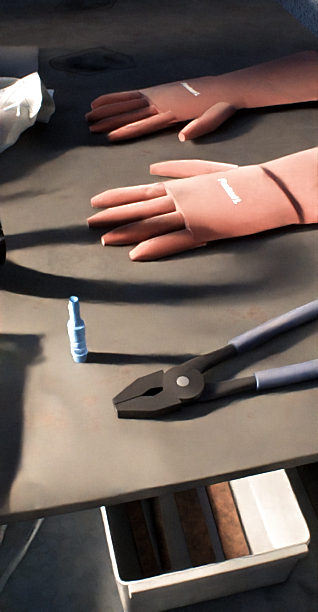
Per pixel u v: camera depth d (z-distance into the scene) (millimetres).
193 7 983
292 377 443
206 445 414
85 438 417
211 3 998
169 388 435
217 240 563
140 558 990
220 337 481
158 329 487
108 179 629
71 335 442
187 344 476
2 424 424
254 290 518
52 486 391
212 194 583
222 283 524
